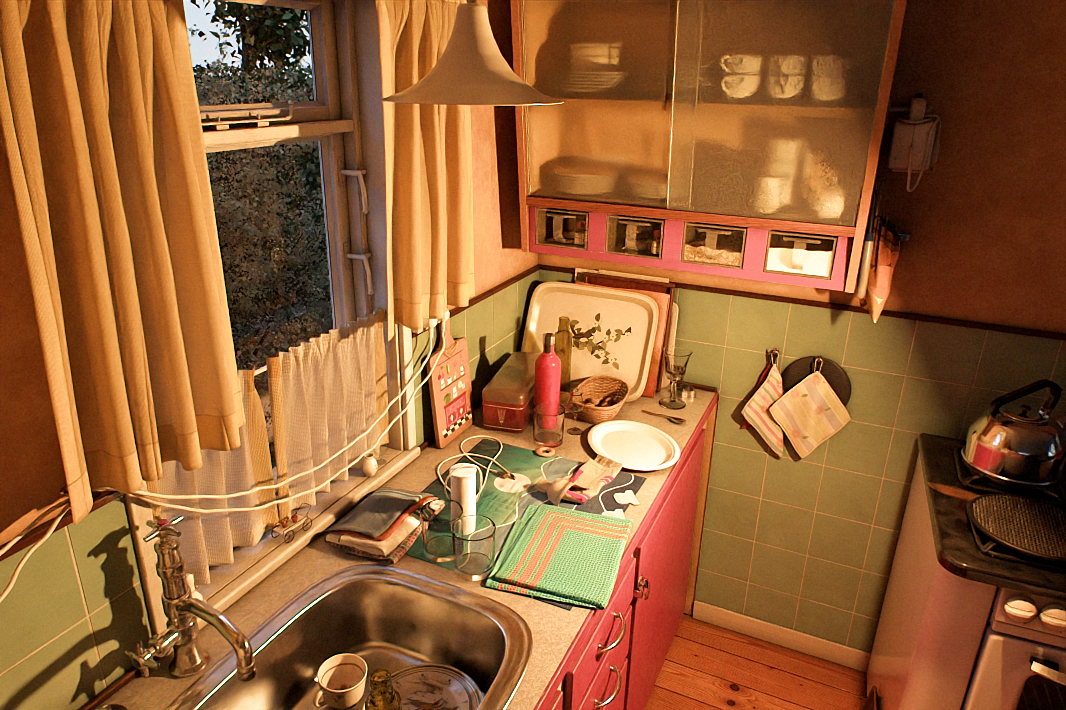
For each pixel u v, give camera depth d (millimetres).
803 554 2176
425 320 1635
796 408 2011
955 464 1716
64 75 775
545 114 1780
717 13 1510
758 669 2211
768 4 1463
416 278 1460
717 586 2339
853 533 2088
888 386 1919
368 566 1357
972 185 1703
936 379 1863
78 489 887
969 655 1461
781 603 2259
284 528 1388
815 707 2082
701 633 2349
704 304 2063
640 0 1573
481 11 1012
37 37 775
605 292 2093
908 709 1571
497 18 1784
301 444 1425
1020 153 1644
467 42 1009
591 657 1317
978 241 1734
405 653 1341
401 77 1355
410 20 1305
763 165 1602
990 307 1767
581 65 1689
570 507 1552
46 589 962
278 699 1207
